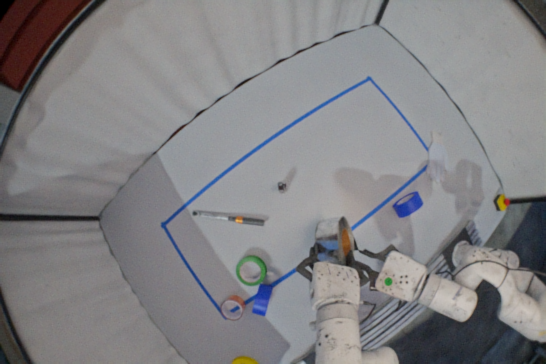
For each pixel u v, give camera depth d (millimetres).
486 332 1562
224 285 788
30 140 235
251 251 793
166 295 785
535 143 474
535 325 197
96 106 392
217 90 764
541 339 202
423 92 820
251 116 812
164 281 787
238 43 591
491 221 797
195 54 519
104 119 452
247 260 747
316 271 405
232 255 793
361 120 812
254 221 767
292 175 804
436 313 1579
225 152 807
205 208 799
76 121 362
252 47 642
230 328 781
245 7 443
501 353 1541
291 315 784
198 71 601
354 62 824
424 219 798
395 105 816
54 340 260
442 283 361
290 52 796
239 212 798
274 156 806
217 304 785
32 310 235
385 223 797
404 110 815
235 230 796
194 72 591
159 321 780
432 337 1569
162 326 779
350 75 821
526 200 641
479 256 329
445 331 1570
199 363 773
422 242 794
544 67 243
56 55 163
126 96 467
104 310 555
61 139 351
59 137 339
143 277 787
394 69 824
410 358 1562
